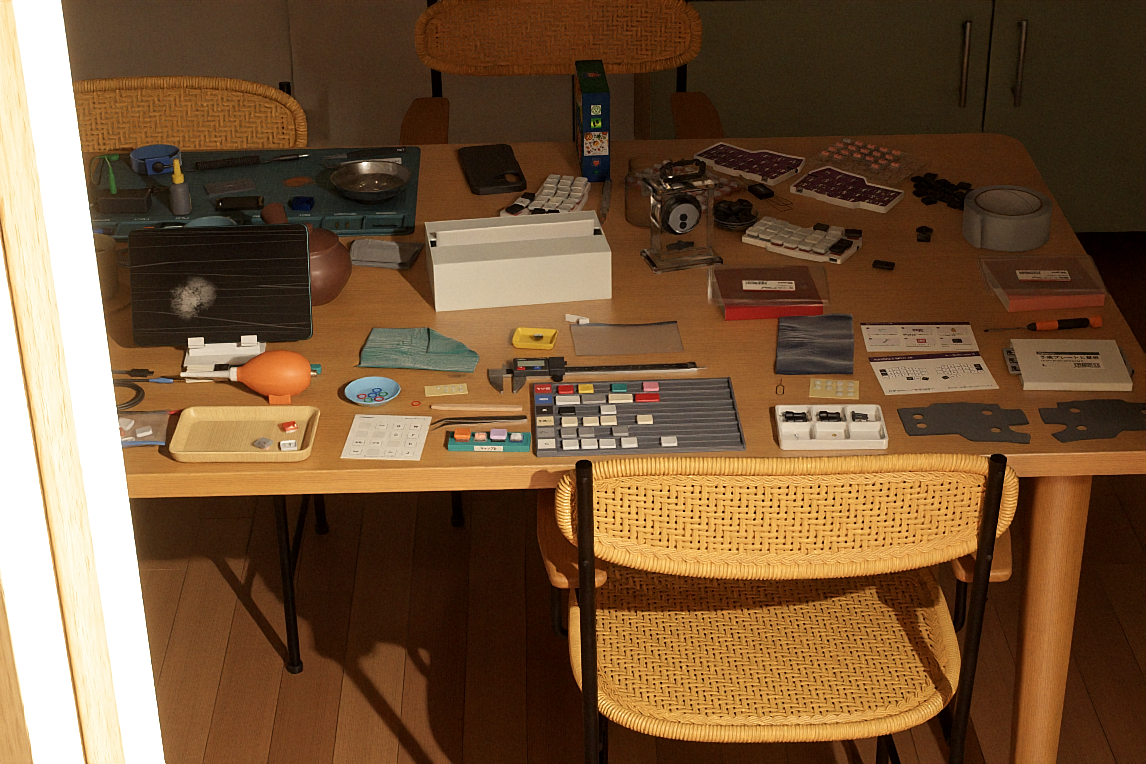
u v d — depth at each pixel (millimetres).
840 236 2579
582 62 2824
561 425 2192
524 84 4498
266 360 2232
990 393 2250
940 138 2910
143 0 4416
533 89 4504
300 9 4403
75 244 485
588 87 2737
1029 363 2288
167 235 2323
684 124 3249
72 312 436
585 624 2124
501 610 3148
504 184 2751
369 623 3122
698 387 2266
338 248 2448
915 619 2383
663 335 2382
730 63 3847
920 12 3809
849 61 3851
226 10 4431
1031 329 2375
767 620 2386
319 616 3139
